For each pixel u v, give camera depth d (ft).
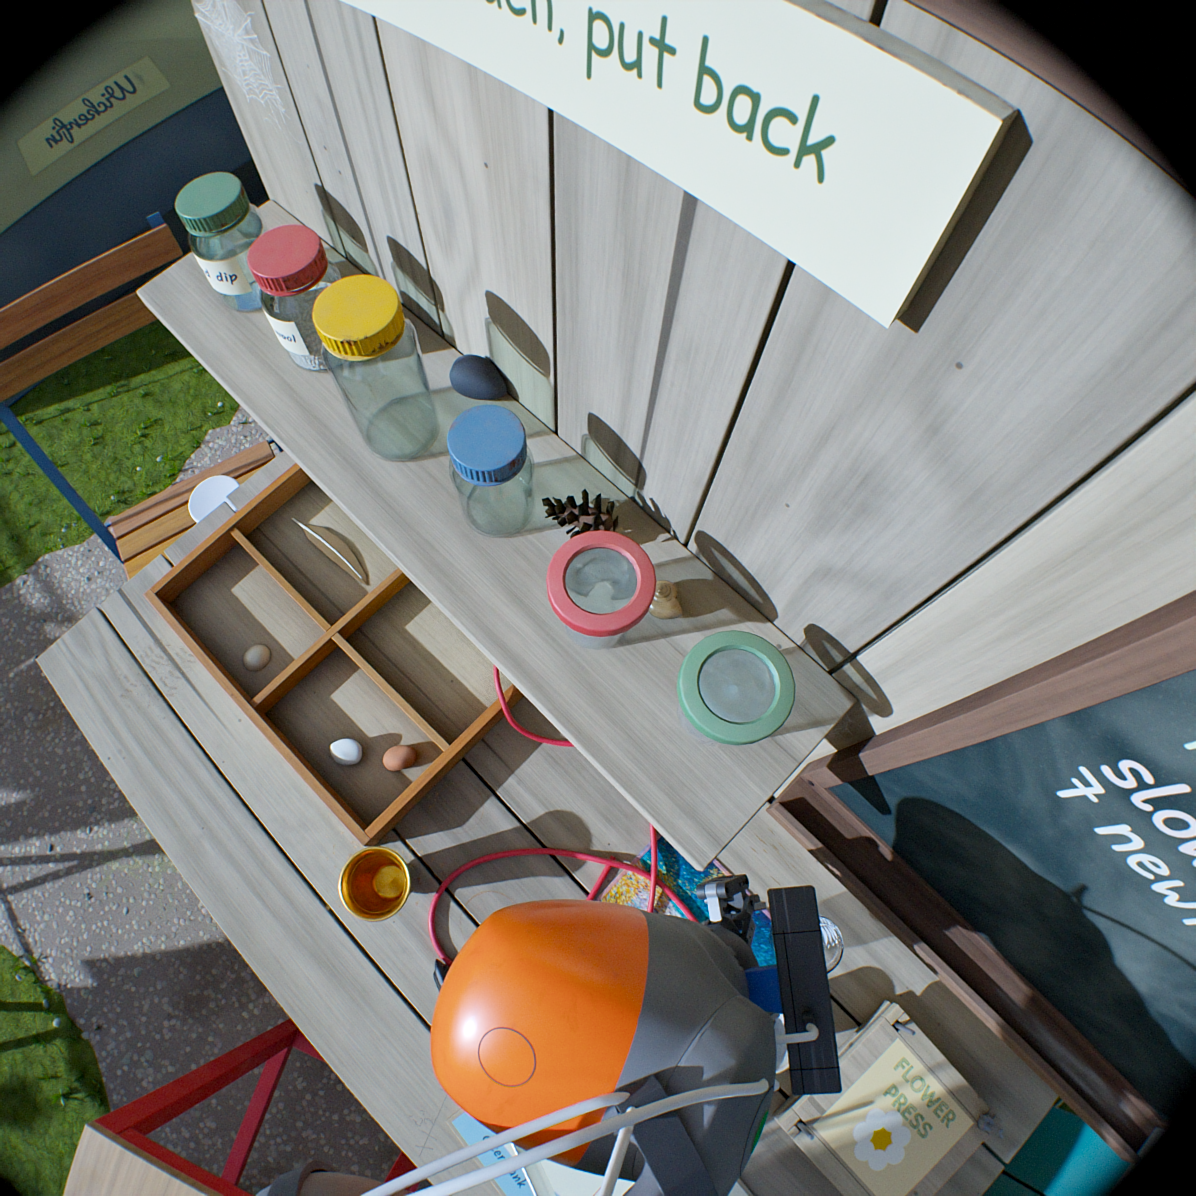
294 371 1.890
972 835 1.477
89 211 5.952
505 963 1.005
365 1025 2.359
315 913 2.481
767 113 0.691
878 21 0.579
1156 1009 1.305
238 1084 4.485
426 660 2.757
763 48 0.633
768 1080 0.972
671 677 1.601
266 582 2.872
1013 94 0.525
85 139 5.518
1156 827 0.968
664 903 2.480
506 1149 2.213
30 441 3.649
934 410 0.871
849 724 1.713
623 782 1.526
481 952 1.035
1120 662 0.814
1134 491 0.718
